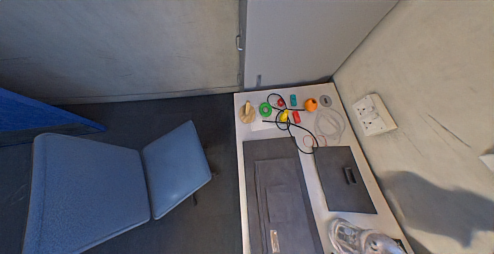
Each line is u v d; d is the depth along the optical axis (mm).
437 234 550
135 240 1245
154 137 1555
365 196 636
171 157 1007
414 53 550
